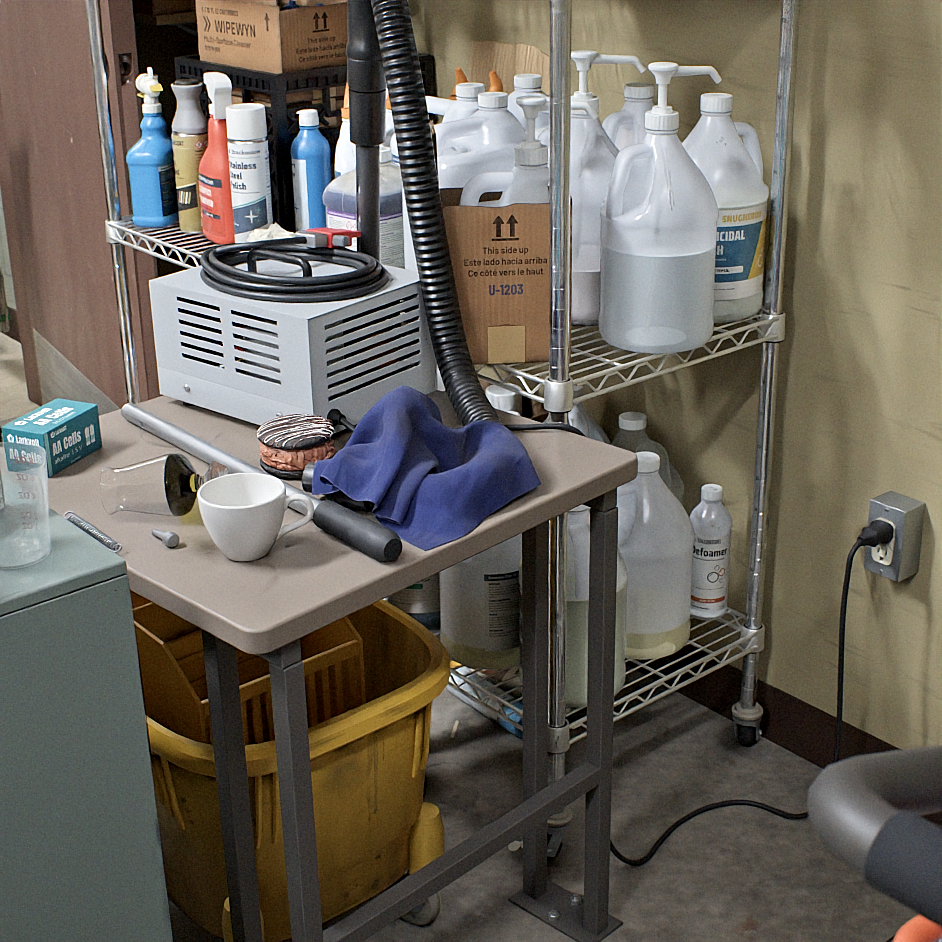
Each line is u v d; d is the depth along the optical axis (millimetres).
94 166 2984
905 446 2107
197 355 1910
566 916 2068
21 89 3355
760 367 2276
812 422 2226
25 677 1281
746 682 2384
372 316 1851
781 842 2218
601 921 2029
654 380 2460
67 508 1684
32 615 1268
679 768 2400
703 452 2417
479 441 1736
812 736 2389
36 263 3565
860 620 2255
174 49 3356
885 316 2075
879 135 2005
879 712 2273
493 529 1629
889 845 533
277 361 1817
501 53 2525
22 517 1283
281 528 1558
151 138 2655
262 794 1748
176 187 2631
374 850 1916
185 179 2605
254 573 1529
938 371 2032
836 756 2183
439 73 2673
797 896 2104
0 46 3441
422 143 1812
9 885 1331
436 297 1881
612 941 2027
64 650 1298
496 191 1924
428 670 1859
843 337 2141
